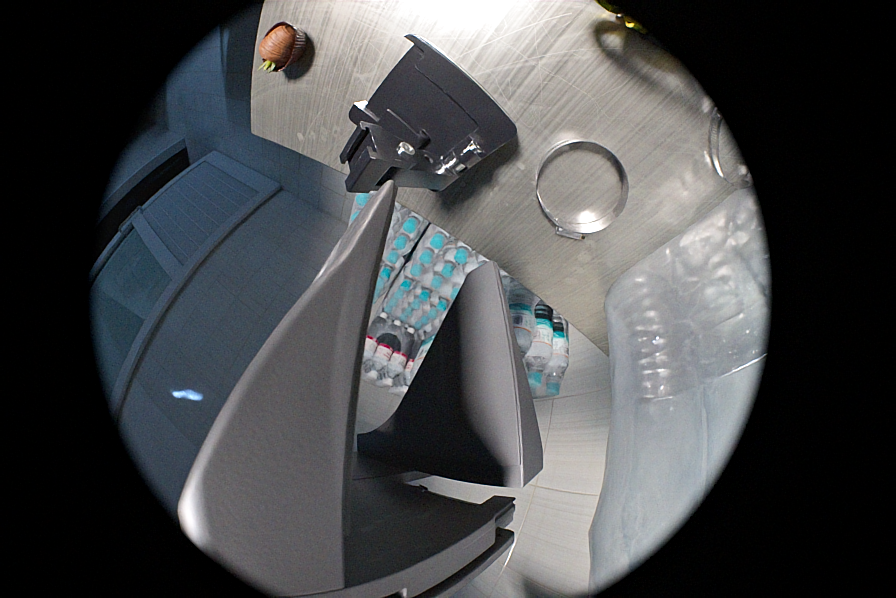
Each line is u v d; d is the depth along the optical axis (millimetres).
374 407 994
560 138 107
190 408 514
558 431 347
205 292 779
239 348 792
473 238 208
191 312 696
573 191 133
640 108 59
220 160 1032
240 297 888
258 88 111
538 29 51
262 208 1144
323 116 140
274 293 998
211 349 703
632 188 105
